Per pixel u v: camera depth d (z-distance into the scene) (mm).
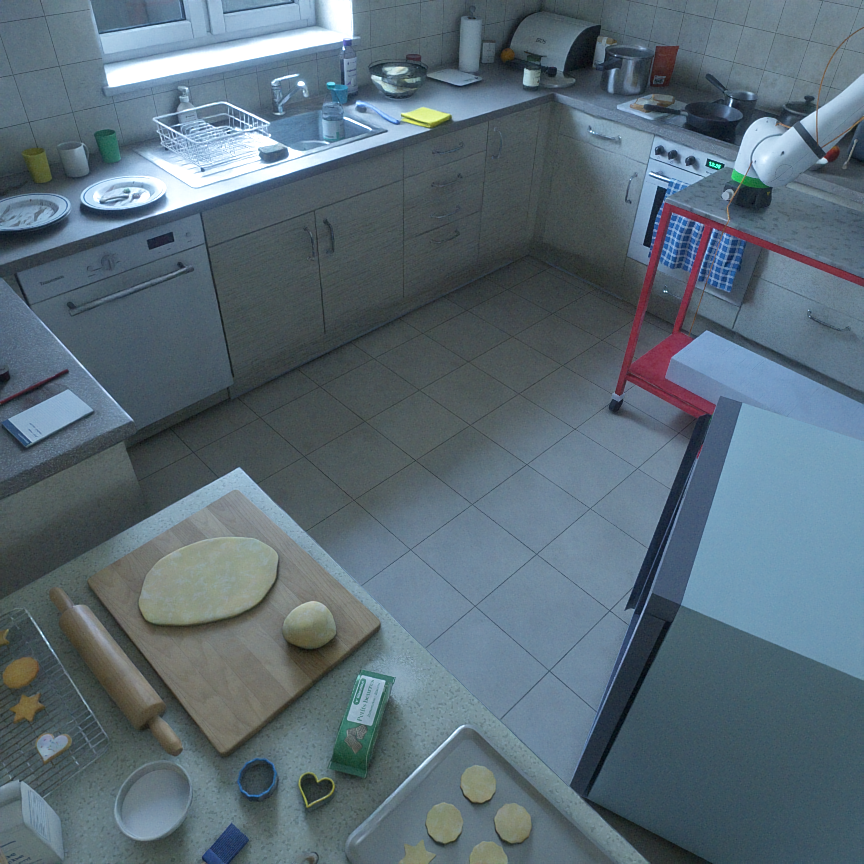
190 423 2765
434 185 2967
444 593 2210
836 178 2529
